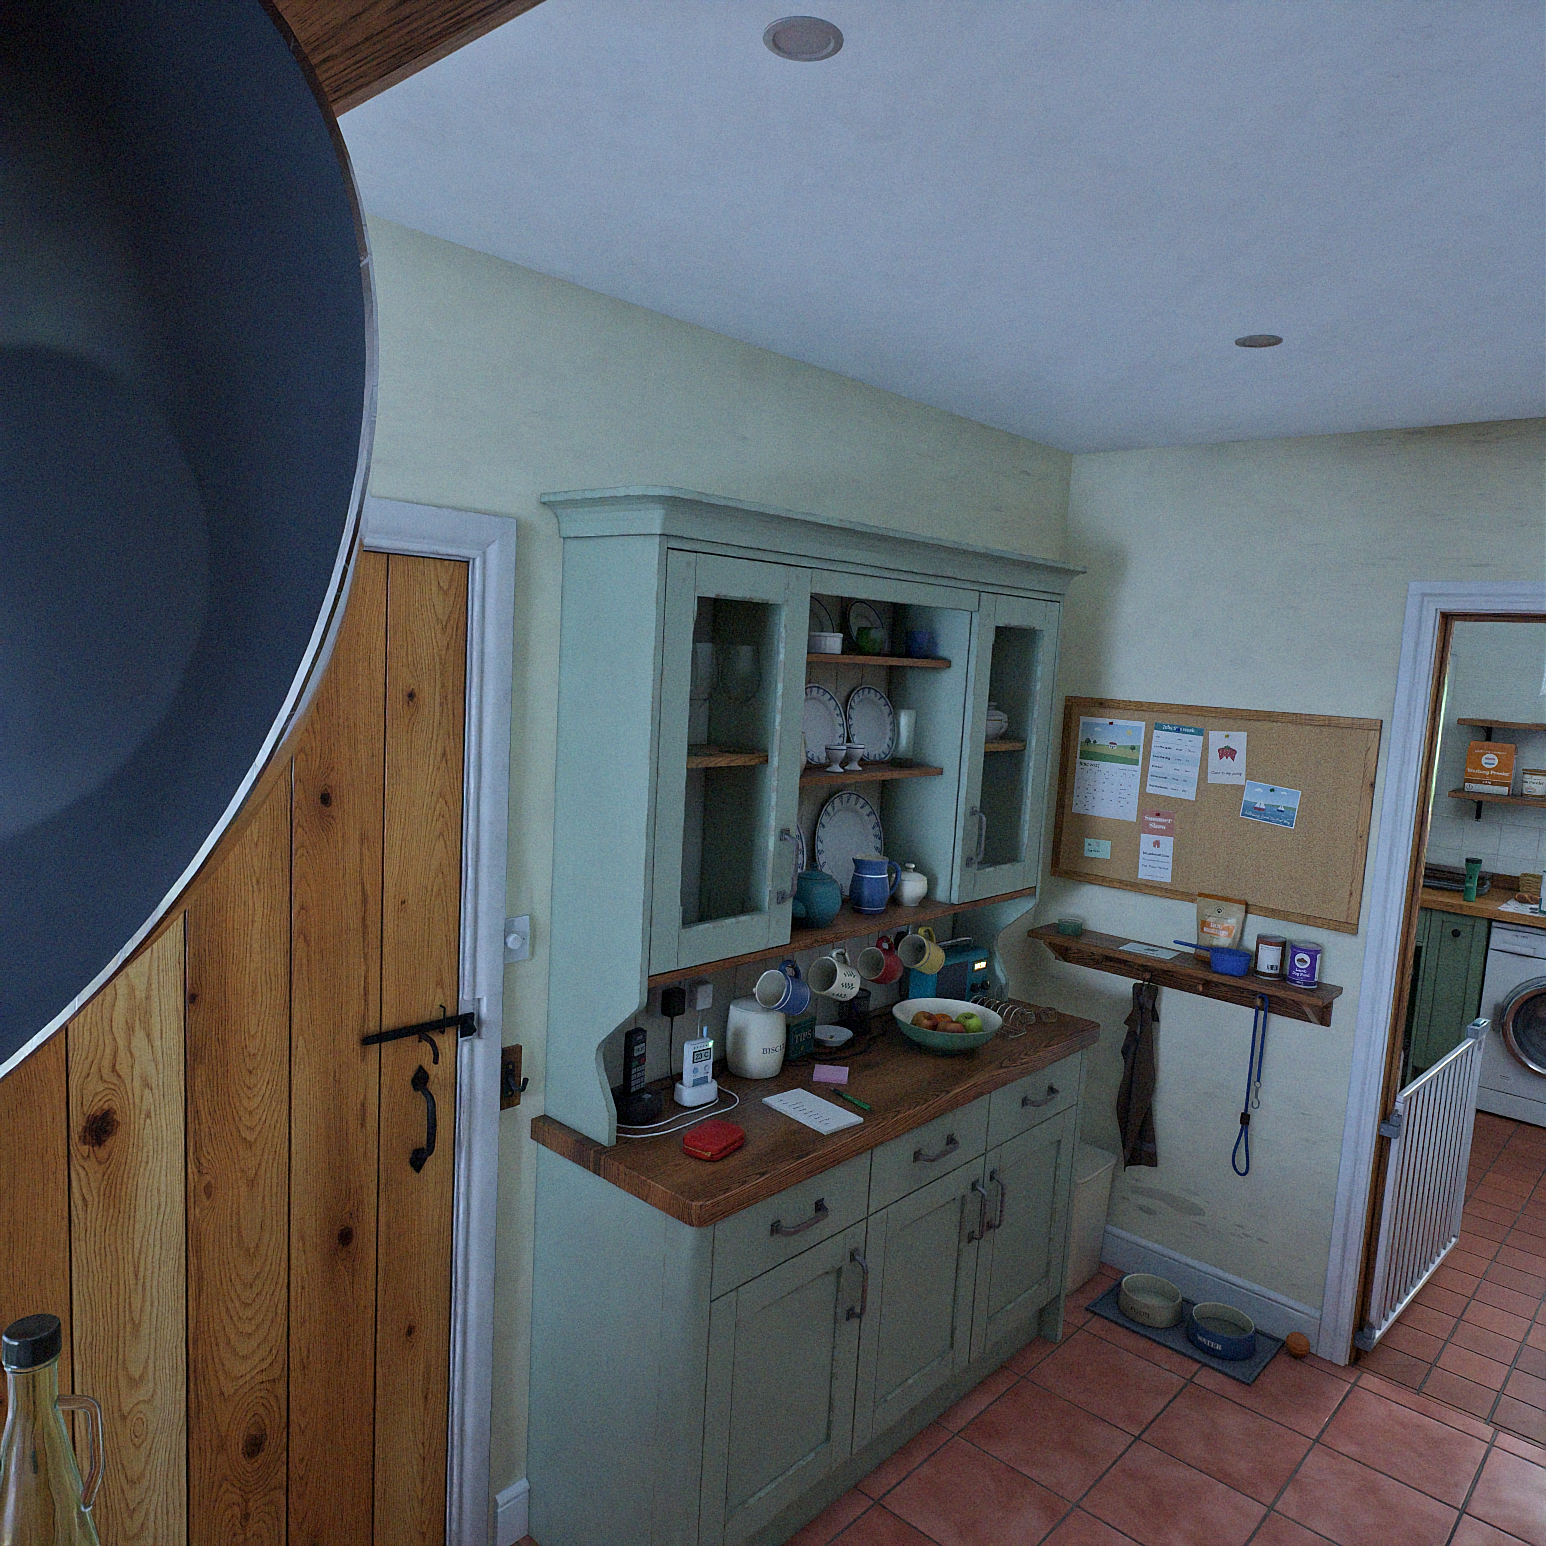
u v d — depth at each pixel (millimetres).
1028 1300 2945
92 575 330
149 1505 1774
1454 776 5473
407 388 1869
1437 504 2841
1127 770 3408
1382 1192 3059
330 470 289
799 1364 2247
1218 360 2355
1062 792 3552
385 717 1912
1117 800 3435
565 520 2101
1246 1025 3223
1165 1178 3407
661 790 2026
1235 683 3197
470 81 1339
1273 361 2339
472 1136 2129
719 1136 2132
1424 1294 3461
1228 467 3181
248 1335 1861
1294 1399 2923
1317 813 3052
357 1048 1945
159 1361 1759
